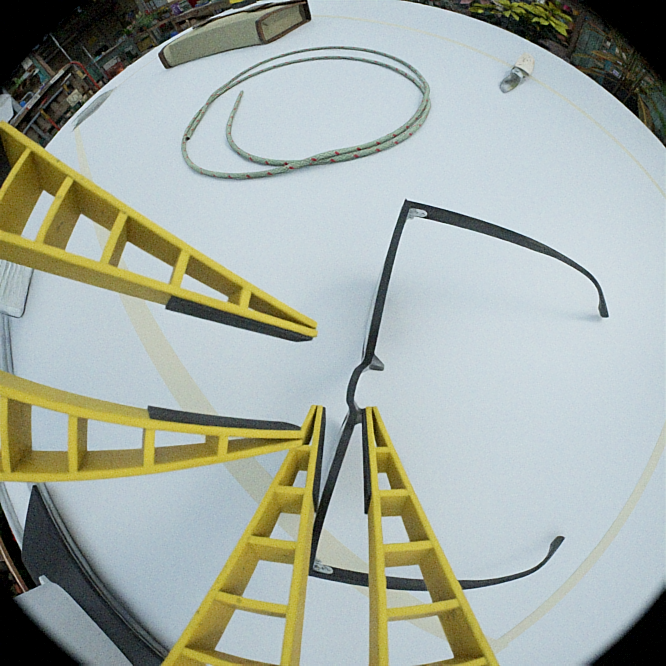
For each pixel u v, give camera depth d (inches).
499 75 6.95
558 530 3.77
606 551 3.14
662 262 4.49
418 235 5.59
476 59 7.38
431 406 4.86
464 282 5.26
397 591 4.03
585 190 5.37
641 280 4.58
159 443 5.31
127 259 6.59
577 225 5.19
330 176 6.20
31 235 9.08
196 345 5.67
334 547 4.45
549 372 4.64
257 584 4.36
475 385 4.83
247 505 4.83
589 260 4.96
